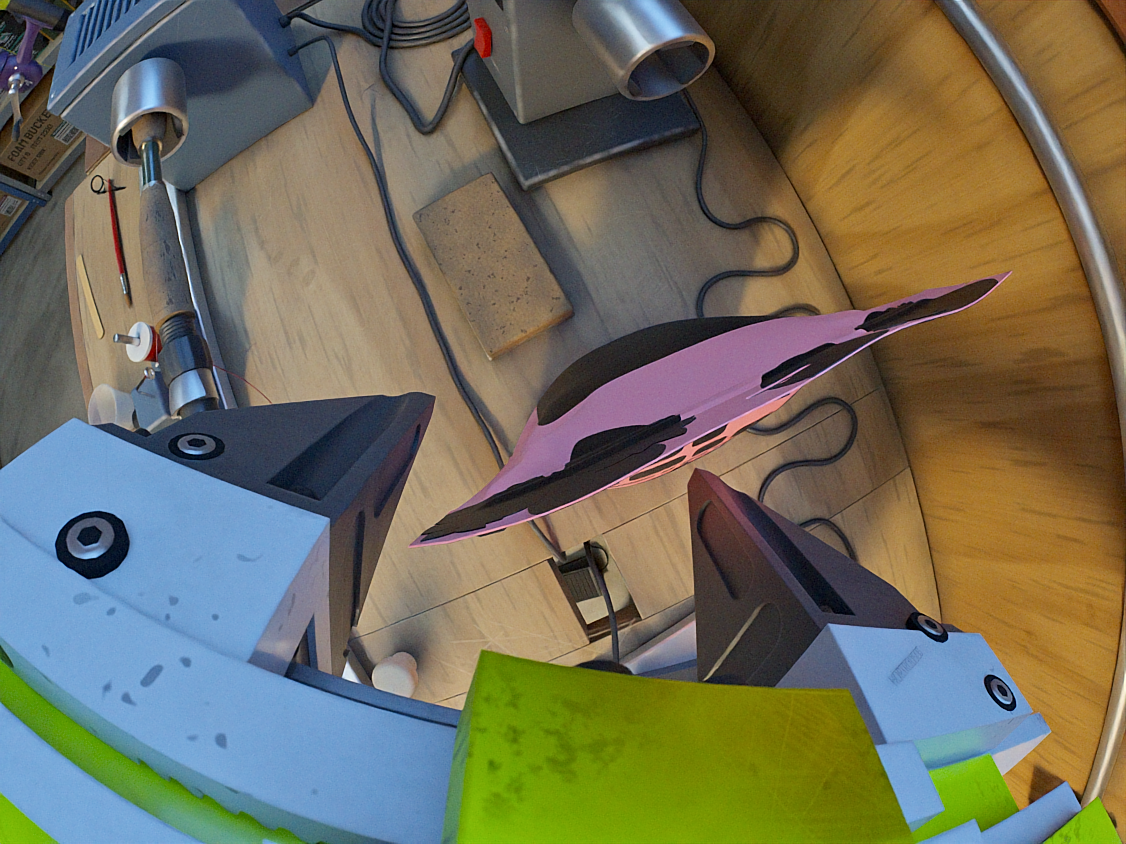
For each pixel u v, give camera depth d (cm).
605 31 16.9
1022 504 21.8
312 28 30.0
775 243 32.3
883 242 26.4
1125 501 13.1
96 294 30.1
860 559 33.4
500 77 27.0
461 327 31.7
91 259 29.9
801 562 8.2
